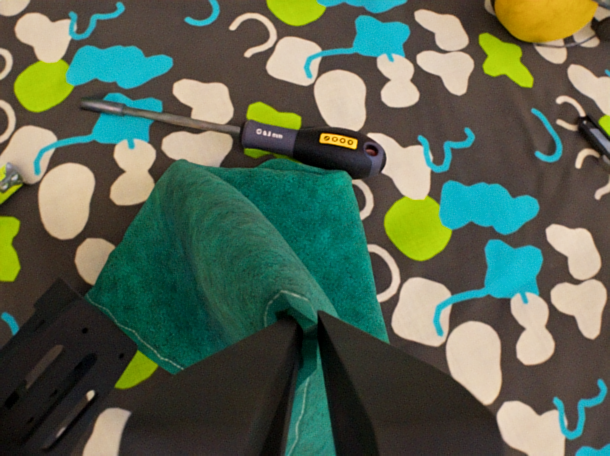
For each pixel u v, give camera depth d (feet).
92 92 1.155
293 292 0.440
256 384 0.282
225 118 1.164
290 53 1.238
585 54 1.348
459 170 1.180
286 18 1.273
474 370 1.035
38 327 0.540
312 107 1.195
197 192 0.802
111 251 1.028
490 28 1.334
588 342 1.077
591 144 1.233
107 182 1.089
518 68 1.299
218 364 0.312
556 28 1.193
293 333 0.395
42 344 0.497
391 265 1.091
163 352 0.952
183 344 0.951
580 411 1.026
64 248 1.034
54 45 1.189
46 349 0.503
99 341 0.561
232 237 0.600
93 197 1.075
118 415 0.943
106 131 1.127
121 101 1.154
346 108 1.203
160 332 0.961
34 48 1.182
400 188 1.150
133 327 0.972
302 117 1.183
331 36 1.267
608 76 1.332
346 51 1.256
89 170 1.094
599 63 1.344
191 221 0.746
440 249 1.113
